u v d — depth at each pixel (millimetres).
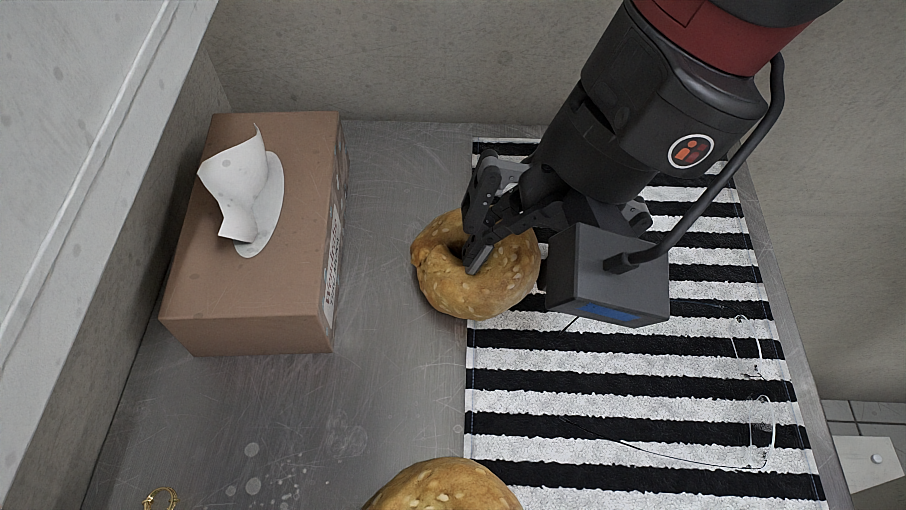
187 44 209
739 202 554
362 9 549
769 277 515
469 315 472
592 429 440
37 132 139
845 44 559
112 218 168
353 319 496
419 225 549
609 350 474
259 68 612
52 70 143
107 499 420
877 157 684
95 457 437
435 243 492
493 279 457
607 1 531
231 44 588
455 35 568
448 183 576
